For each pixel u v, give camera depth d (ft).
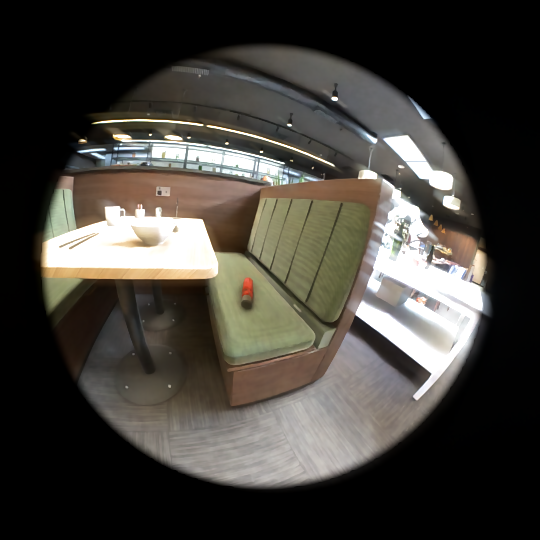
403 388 2.477
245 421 1.951
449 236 20.365
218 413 2.000
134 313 1.866
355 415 2.069
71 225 2.679
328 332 2.100
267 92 6.586
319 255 2.308
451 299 1.891
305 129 10.377
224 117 9.882
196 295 5.144
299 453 1.511
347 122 7.069
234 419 1.954
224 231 4.882
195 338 3.448
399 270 2.884
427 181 11.378
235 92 6.748
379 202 1.587
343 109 6.726
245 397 1.991
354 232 1.843
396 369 3.033
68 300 1.584
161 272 1.085
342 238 1.989
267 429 1.864
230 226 4.896
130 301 1.786
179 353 2.917
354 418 2.015
